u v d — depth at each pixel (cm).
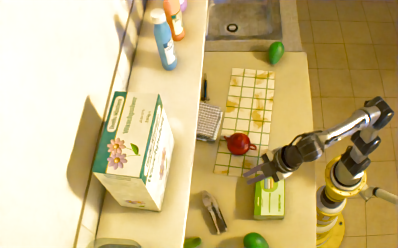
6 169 59.6
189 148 103.5
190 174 99.2
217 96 170.2
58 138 77.9
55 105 76.7
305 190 137.7
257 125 157.8
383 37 276.1
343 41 281.9
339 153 232.1
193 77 116.7
